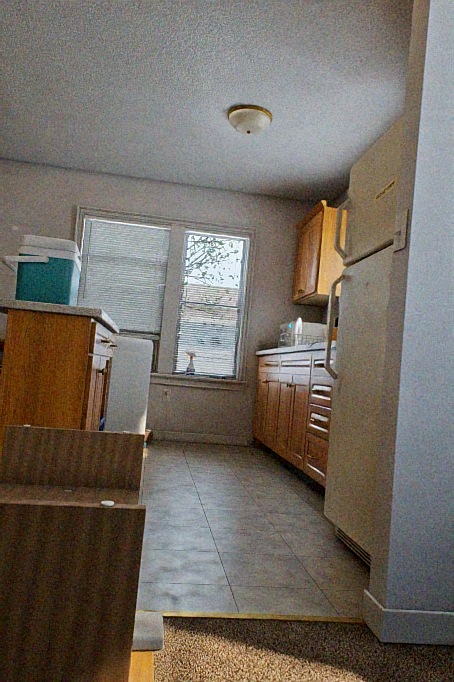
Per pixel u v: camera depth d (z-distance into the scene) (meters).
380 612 1.463
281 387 4.044
